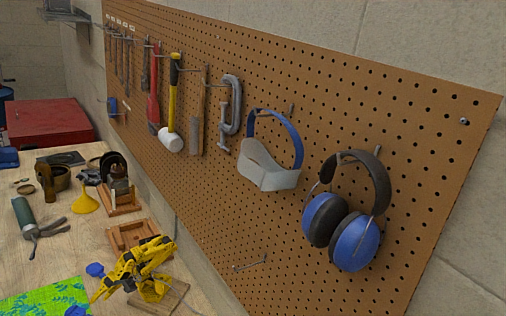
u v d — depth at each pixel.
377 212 0.468
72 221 1.491
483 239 0.430
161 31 1.134
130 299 1.149
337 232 0.499
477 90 0.388
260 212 0.802
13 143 2.105
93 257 1.318
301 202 0.673
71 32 2.794
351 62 0.524
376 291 0.553
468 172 0.411
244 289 0.928
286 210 0.718
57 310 1.092
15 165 1.818
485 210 0.423
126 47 1.493
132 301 1.143
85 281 1.211
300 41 0.608
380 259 0.536
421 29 0.453
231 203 0.914
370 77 0.500
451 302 0.477
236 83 0.767
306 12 0.617
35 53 3.310
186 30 0.978
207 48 0.892
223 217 0.966
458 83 0.404
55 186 1.646
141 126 1.488
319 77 0.583
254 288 0.882
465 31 0.410
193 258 1.278
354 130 0.539
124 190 1.600
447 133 0.422
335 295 0.634
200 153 0.992
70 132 2.270
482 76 0.403
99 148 2.150
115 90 1.773
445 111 0.420
